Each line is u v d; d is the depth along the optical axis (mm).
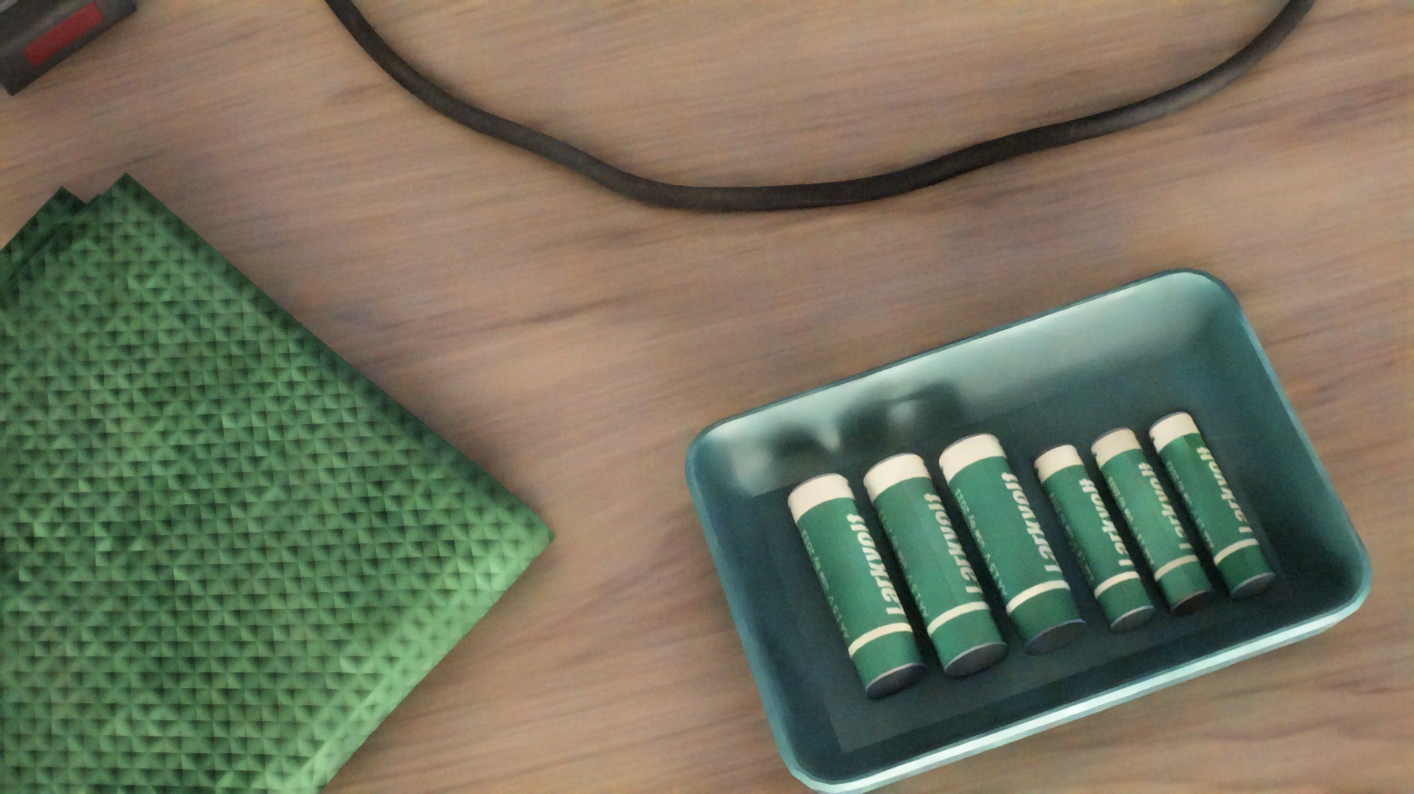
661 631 437
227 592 438
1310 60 487
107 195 491
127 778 420
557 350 474
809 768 396
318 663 428
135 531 447
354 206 502
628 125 503
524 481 459
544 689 434
